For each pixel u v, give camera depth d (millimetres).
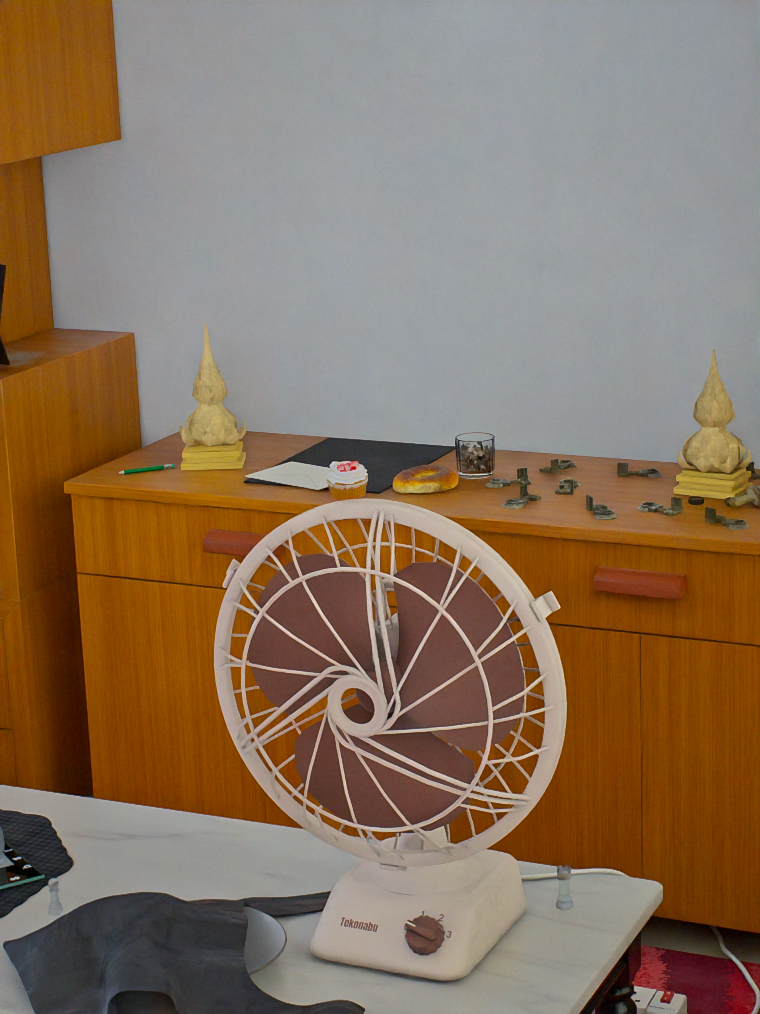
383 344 3940
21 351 3998
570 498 3531
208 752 3776
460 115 3770
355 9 3803
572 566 3400
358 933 2503
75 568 4021
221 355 4087
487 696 2318
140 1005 2435
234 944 2495
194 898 2692
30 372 3844
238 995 2412
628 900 2643
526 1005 2403
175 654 3754
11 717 3945
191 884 2731
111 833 2891
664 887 3471
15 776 3972
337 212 3913
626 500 3507
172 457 3892
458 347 3880
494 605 2346
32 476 3874
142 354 4159
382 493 3604
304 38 3857
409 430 3961
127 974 2367
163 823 2916
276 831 2878
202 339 4095
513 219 3776
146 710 3809
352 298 3943
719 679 3343
